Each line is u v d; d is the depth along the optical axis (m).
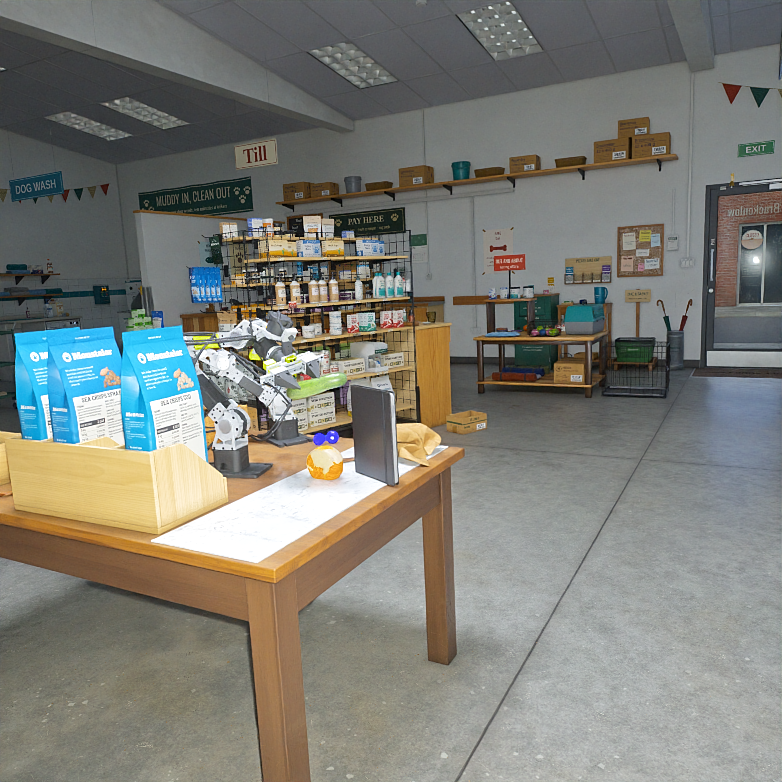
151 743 1.877
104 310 12.112
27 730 1.959
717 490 3.735
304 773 1.470
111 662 2.298
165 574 1.510
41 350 1.707
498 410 6.206
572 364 6.681
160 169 11.728
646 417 5.623
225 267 4.705
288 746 1.413
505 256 7.118
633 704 1.943
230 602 1.425
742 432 4.975
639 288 8.327
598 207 8.393
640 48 7.403
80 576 1.663
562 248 8.689
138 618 2.597
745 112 7.484
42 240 11.020
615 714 1.904
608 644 2.259
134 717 1.995
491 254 9.152
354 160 9.900
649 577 2.731
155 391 1.521
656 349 8.355
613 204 8.304
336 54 7.763
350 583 2.808
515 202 8.876
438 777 1.697
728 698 1.949
